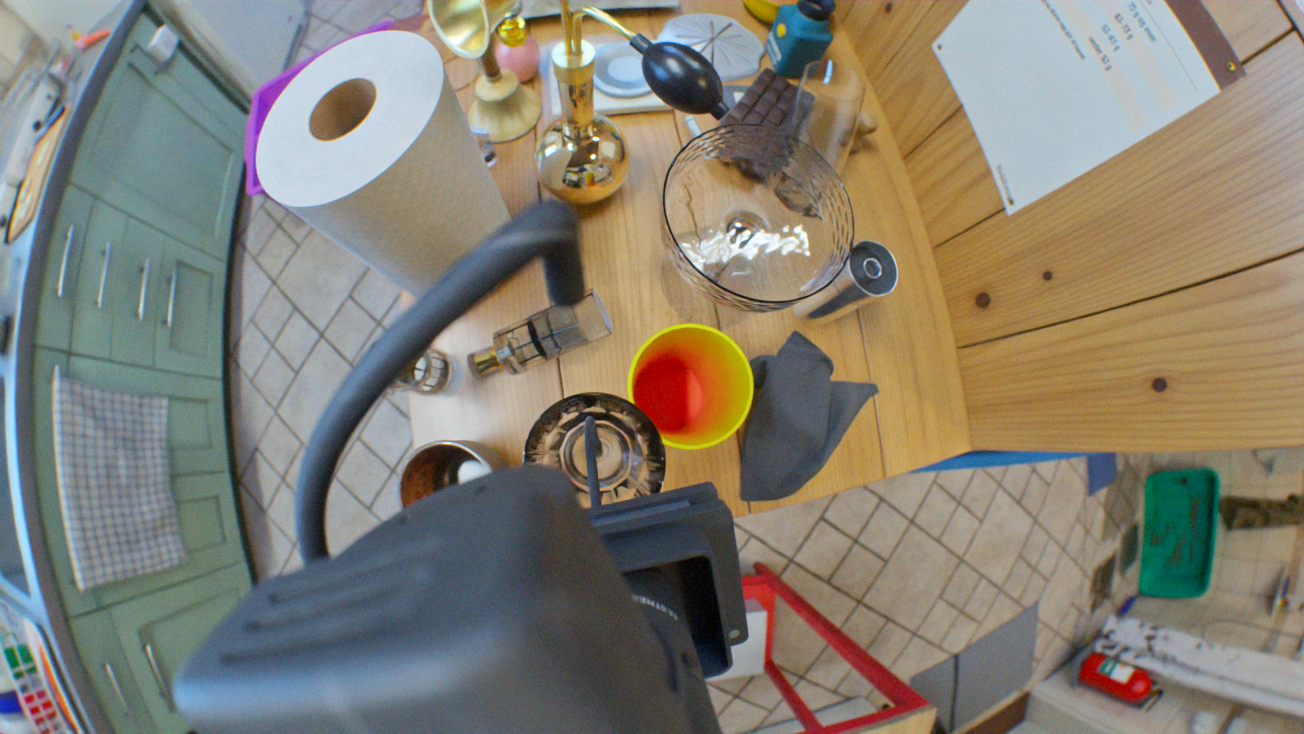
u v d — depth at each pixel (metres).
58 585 0.274
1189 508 1.191
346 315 1.229
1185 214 0.154
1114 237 0.225
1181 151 0.142
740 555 1.234
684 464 0.410
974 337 0.419
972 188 0.379
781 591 0.995
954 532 1.297
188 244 0.901
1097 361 0.260
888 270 0.337
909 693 0.474
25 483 0.256
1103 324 0.250
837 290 0.347
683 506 0.168
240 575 0.926
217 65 0.914
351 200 0.192
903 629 1.235
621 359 0.419
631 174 0.446
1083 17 0.177
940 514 1.301
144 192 0.687
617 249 0.433
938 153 0.415
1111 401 0.247
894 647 1.223
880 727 0.413
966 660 1.225
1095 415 0.264
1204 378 0.154
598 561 0.067
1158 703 0.629
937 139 0.410
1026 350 0.345
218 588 0.811
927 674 1.208
